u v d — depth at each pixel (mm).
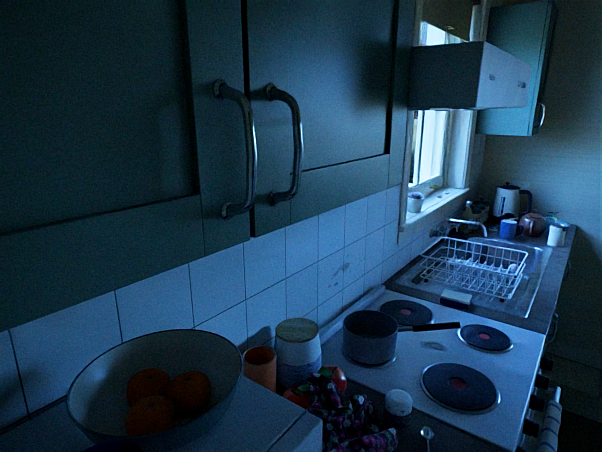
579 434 2026
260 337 1026
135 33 335
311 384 928
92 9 306
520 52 2161
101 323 667
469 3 2081
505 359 1141
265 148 477
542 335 1262
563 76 2326
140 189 363
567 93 2333
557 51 2316
